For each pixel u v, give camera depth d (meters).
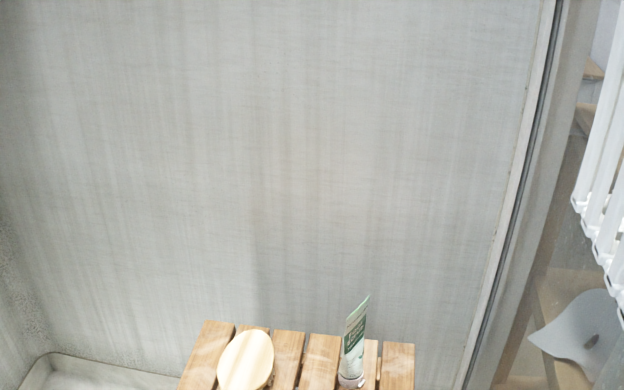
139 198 0.854
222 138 0.772
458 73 0.672
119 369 1.129
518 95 0.674
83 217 0.896
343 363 0.656
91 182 0.851
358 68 0.688
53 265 0.976
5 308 0.996
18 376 1.040
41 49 0.731
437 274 0.851
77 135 0.805
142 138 0.791
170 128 0.775
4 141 0.833
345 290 0.896
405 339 0.941
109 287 0.982
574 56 0.641
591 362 0.722
